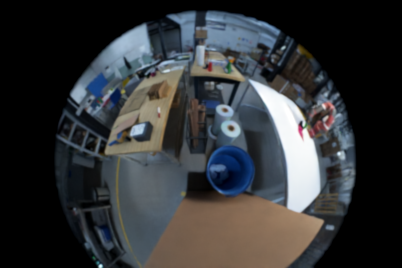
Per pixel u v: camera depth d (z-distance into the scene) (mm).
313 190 484
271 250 124
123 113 550
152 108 568
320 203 867
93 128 509
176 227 346
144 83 700
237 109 1509
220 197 863
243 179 782
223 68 635
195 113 630
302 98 1663
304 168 538
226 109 942
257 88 765
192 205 664
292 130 637
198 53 439
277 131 612
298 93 1508
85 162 709
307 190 482
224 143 1026
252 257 129
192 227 359
